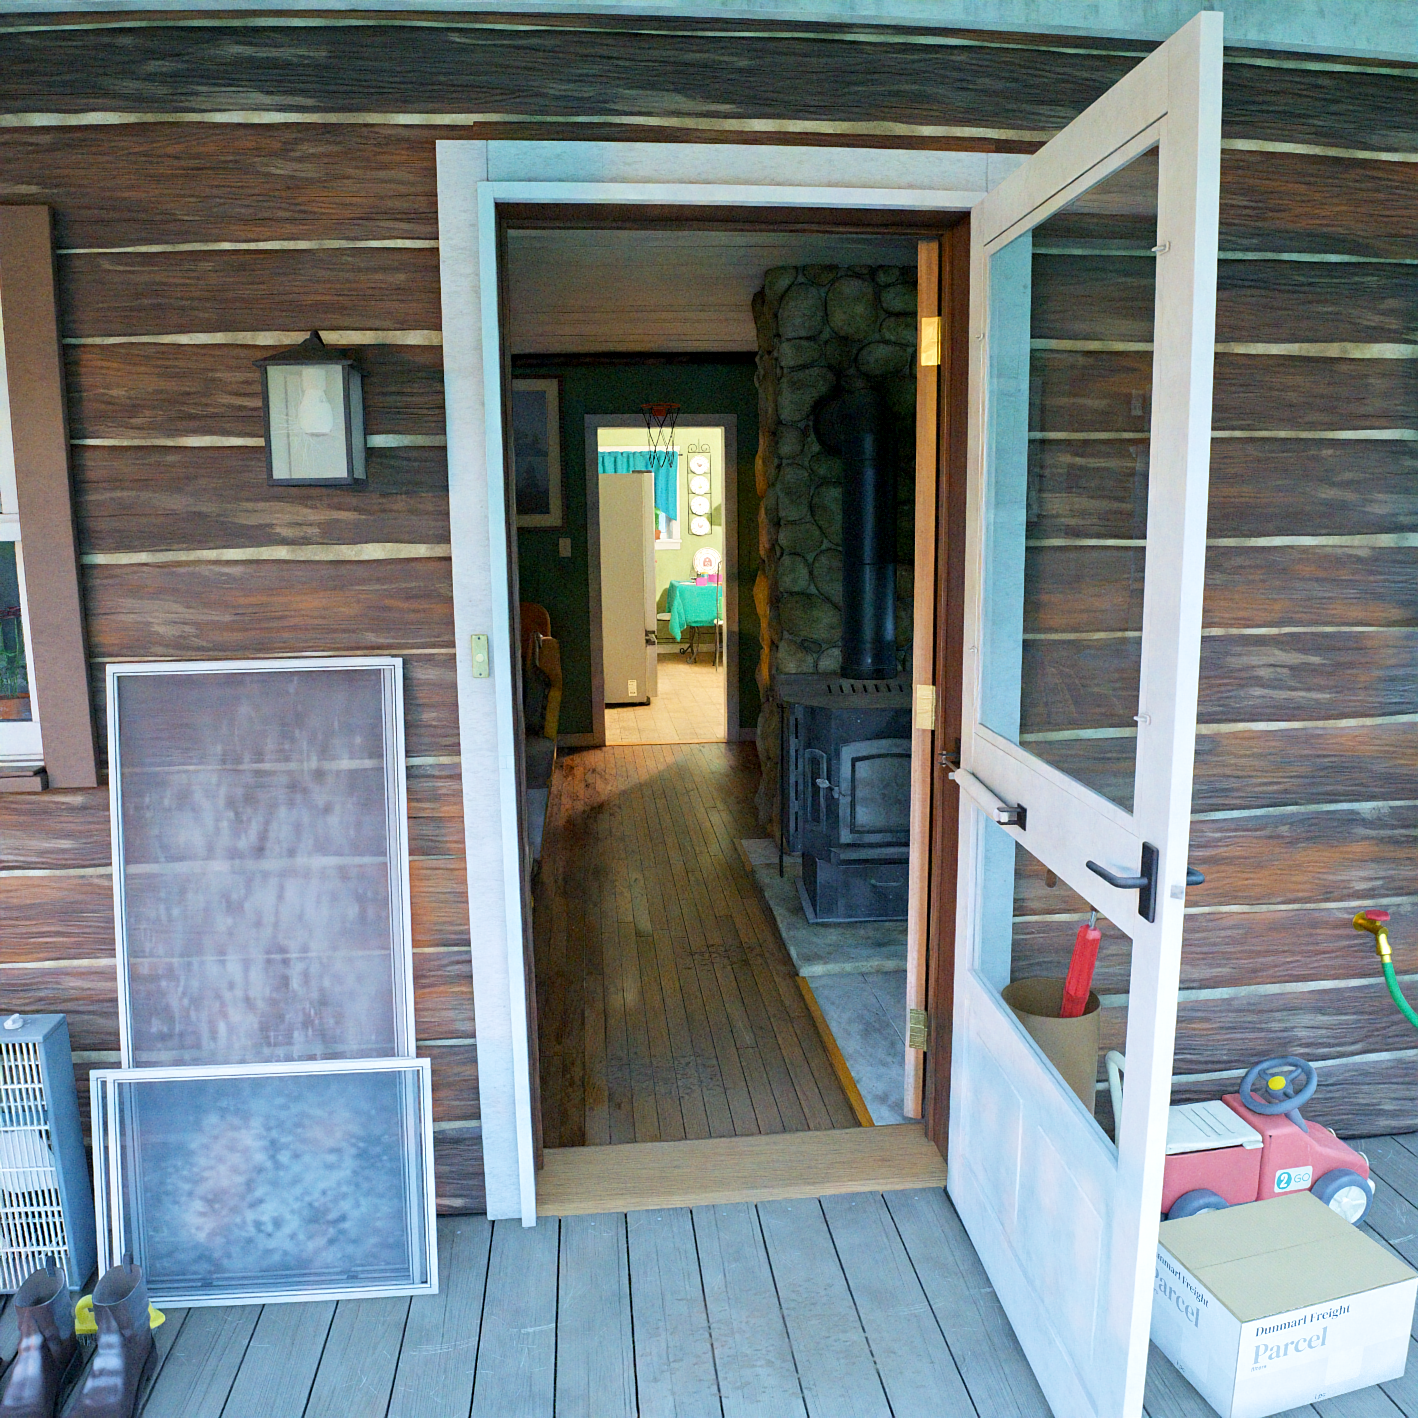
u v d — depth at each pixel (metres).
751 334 6.369
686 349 6.918
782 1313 2.133
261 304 2.092
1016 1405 1.877
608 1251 2.310
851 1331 2.067
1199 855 2.487
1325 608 2.432
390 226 2.096
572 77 2.087
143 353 2.084
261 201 2.065
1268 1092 2.361
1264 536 2.394
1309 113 2.254
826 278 4.576
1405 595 2.448
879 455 4.135
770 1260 2.278
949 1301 2.143
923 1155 2.634
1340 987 2.599
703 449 11.869
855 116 2.160
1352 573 2.425
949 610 2.471
